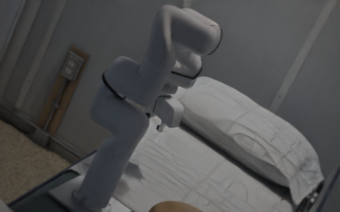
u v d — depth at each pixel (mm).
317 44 3622
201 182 2846
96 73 4034
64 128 4156
